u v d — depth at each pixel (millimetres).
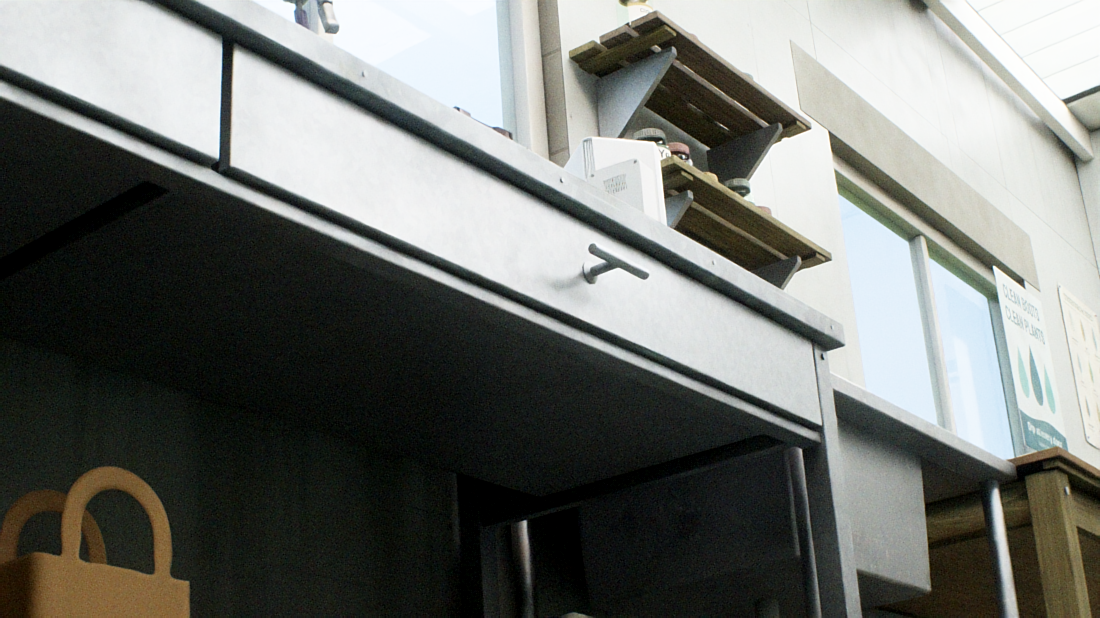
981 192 5107
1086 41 5645
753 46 3926
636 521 2410
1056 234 5714
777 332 2046
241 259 1493
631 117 3128
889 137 4530
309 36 1407
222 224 1421
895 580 2445
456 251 1528
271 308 1607
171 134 1257
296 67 1406
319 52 1412
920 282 4653
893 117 4615
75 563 1297
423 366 1791
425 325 1679
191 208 1387
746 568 2278
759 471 2298
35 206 1359
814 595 2152
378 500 2339
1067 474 2887
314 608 2168
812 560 2169
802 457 2223
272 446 2192
